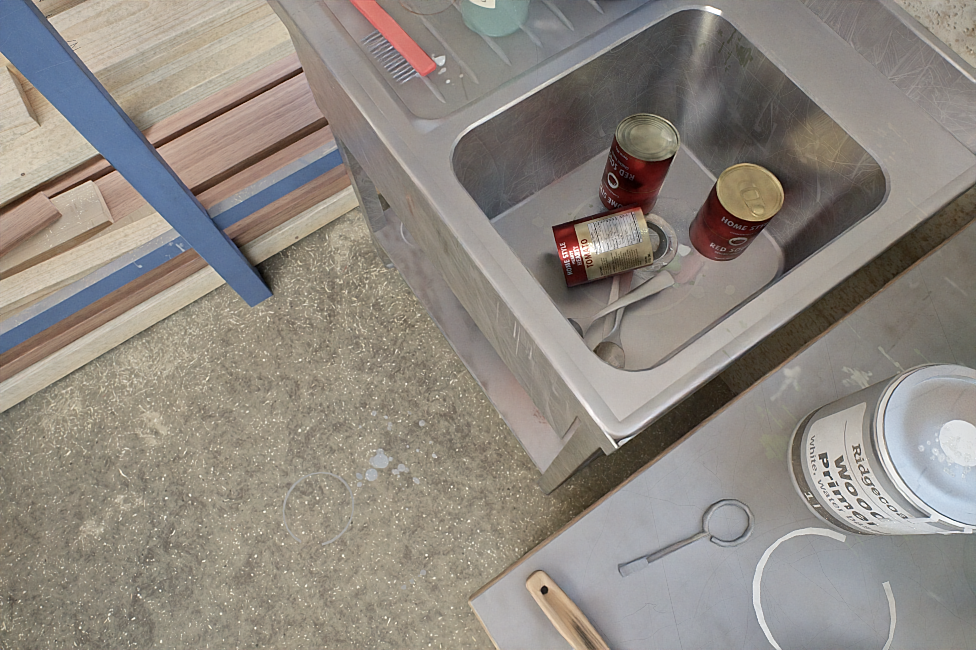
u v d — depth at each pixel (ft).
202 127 4.824
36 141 3.237
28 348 4.210
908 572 1.622
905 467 1.289
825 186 2.411
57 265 4.179
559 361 1.905
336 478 4.517
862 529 1.561
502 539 4.375
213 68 3.400
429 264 4.379
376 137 2.249
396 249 4.419
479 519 4.421
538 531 4.394
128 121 3.045
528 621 1.582
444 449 4.589
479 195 2.602
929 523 1.310
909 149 2.175
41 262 4.429
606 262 2.491
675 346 2.624
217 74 3.386
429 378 4.773
